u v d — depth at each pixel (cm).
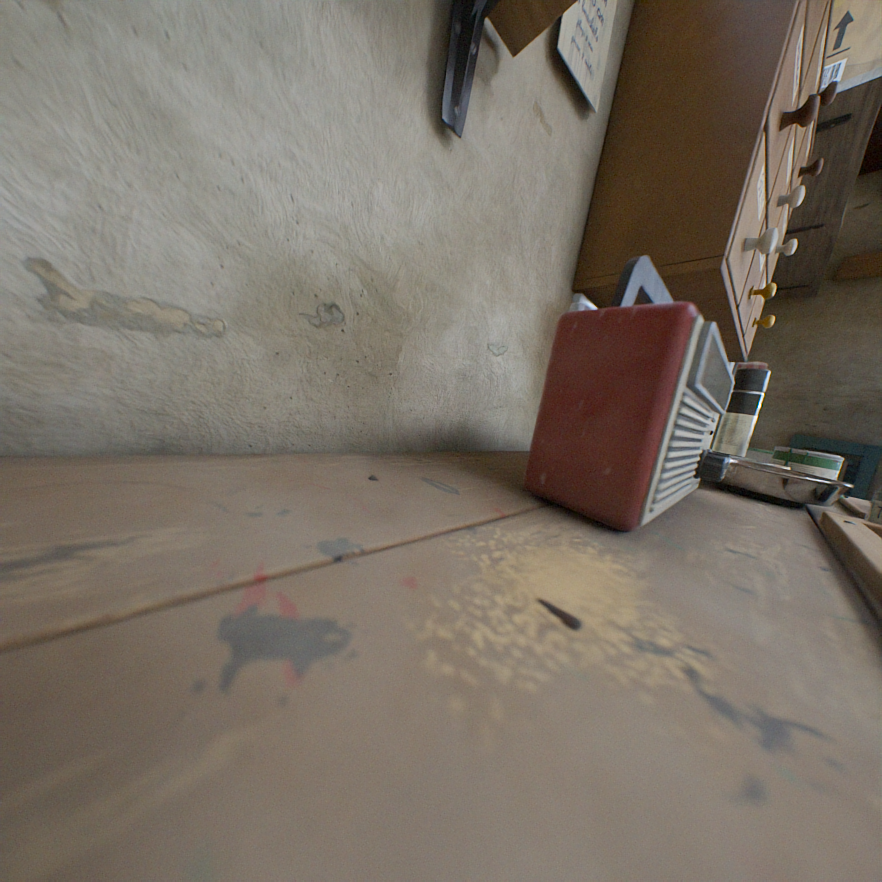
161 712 5.5
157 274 17.2
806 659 9.9
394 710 6.2
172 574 8.8
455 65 25.1
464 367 34.9
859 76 64.8
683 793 5.6
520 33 26.6
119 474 14.5
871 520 31.8
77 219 15.0
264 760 5.1
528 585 11.3
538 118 34.2
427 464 26.8
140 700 5.6
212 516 12.3
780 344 164.4
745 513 29.3
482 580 11.1
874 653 10.8
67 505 11.3
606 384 18.1
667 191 37.1
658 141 38.0
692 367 16.3
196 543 10.4
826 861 5.0
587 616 10.0
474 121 28.8
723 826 5.2
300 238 21.4
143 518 11.3
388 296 26.8
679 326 15.6
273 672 6.5
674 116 36.9
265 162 19.3
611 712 6.9
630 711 7.1
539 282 40.7
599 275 42.9
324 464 21.7
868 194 144.7
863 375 143.8
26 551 8.7
